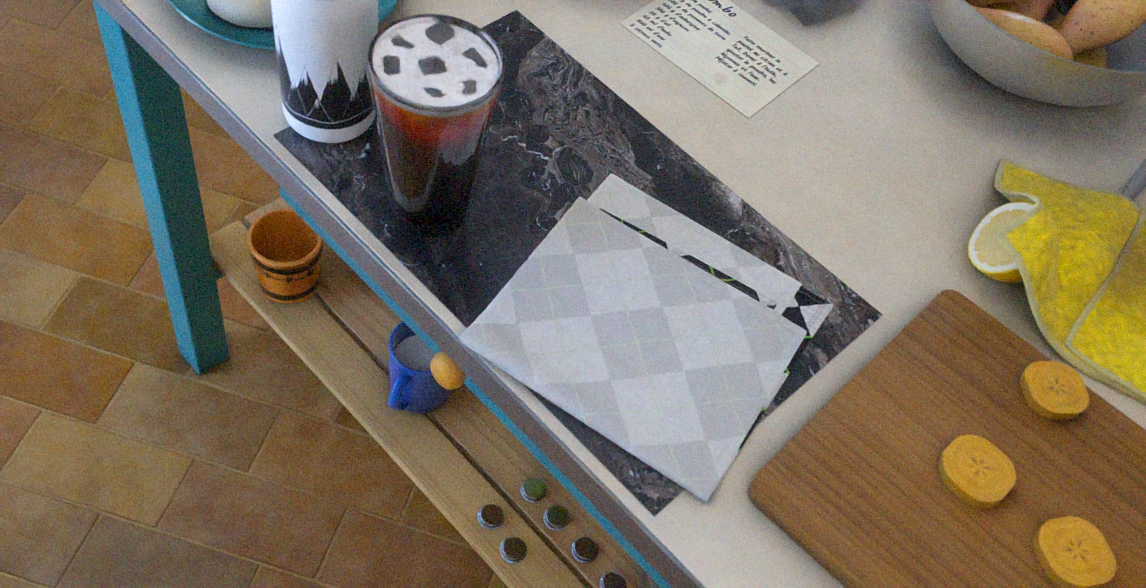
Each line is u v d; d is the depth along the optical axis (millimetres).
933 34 1083
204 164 1869
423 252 848
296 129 888
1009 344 854
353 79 846
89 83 1934
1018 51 940
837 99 1013
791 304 868
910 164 978
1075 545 753
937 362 835
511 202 889
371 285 975
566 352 809
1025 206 892
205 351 1611
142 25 944
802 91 1013
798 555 749
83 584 1452
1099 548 754
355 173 884
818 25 1068
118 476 1540
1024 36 972
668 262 871
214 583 1475
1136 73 927
